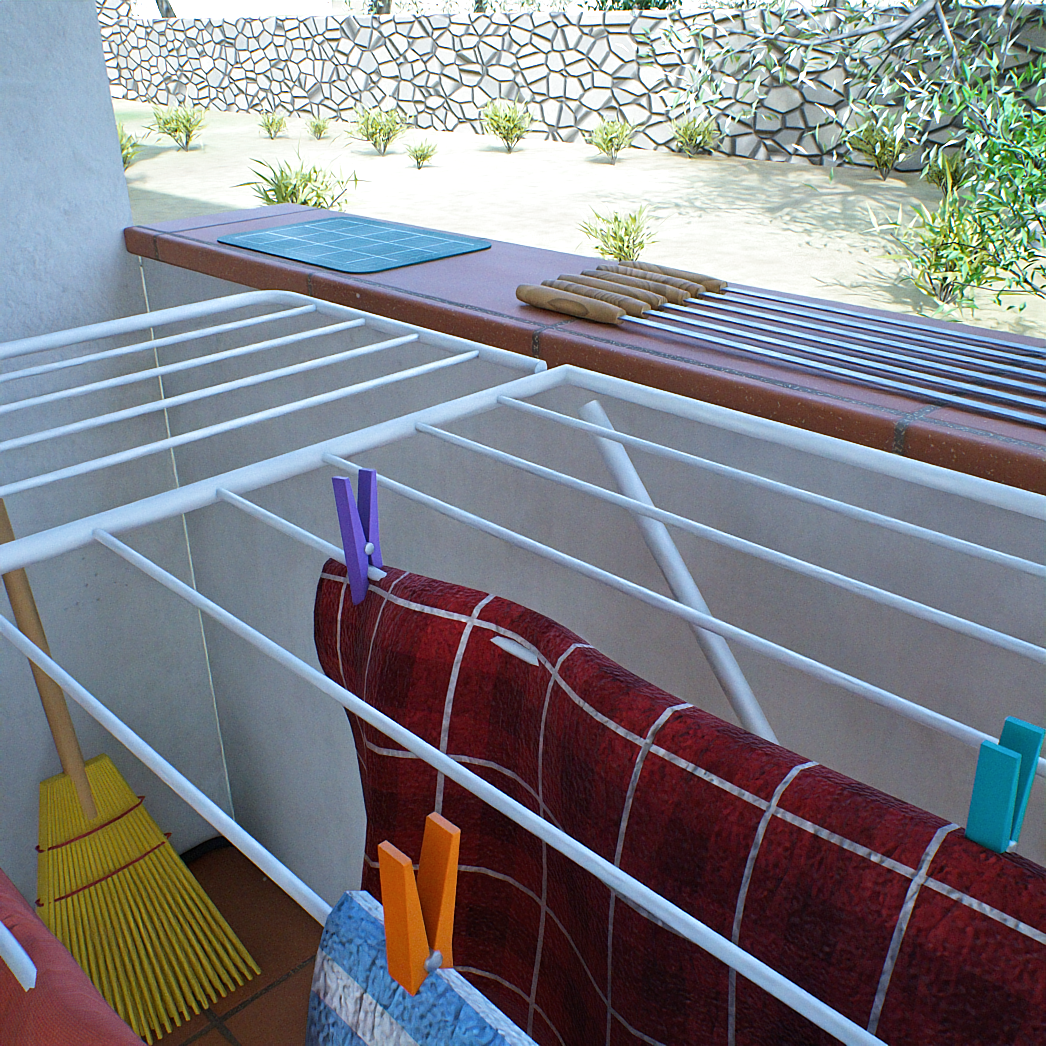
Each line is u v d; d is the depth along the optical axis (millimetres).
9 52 1145
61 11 1168
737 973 367
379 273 1029
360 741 545
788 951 345
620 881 310
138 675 1473
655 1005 393
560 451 880
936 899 298
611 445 708
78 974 289
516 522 949
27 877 1445
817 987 341
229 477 575
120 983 1304
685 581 701
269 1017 1364
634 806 376
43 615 1354
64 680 408
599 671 385
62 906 1238
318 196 5620
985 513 636
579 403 848
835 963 331
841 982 331
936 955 302
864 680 735
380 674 449
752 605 786
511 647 425
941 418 646
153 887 1321
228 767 1612
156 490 1412
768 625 781
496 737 447
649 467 816
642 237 4993
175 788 353
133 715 1486
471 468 971
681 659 855
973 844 293
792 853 334
